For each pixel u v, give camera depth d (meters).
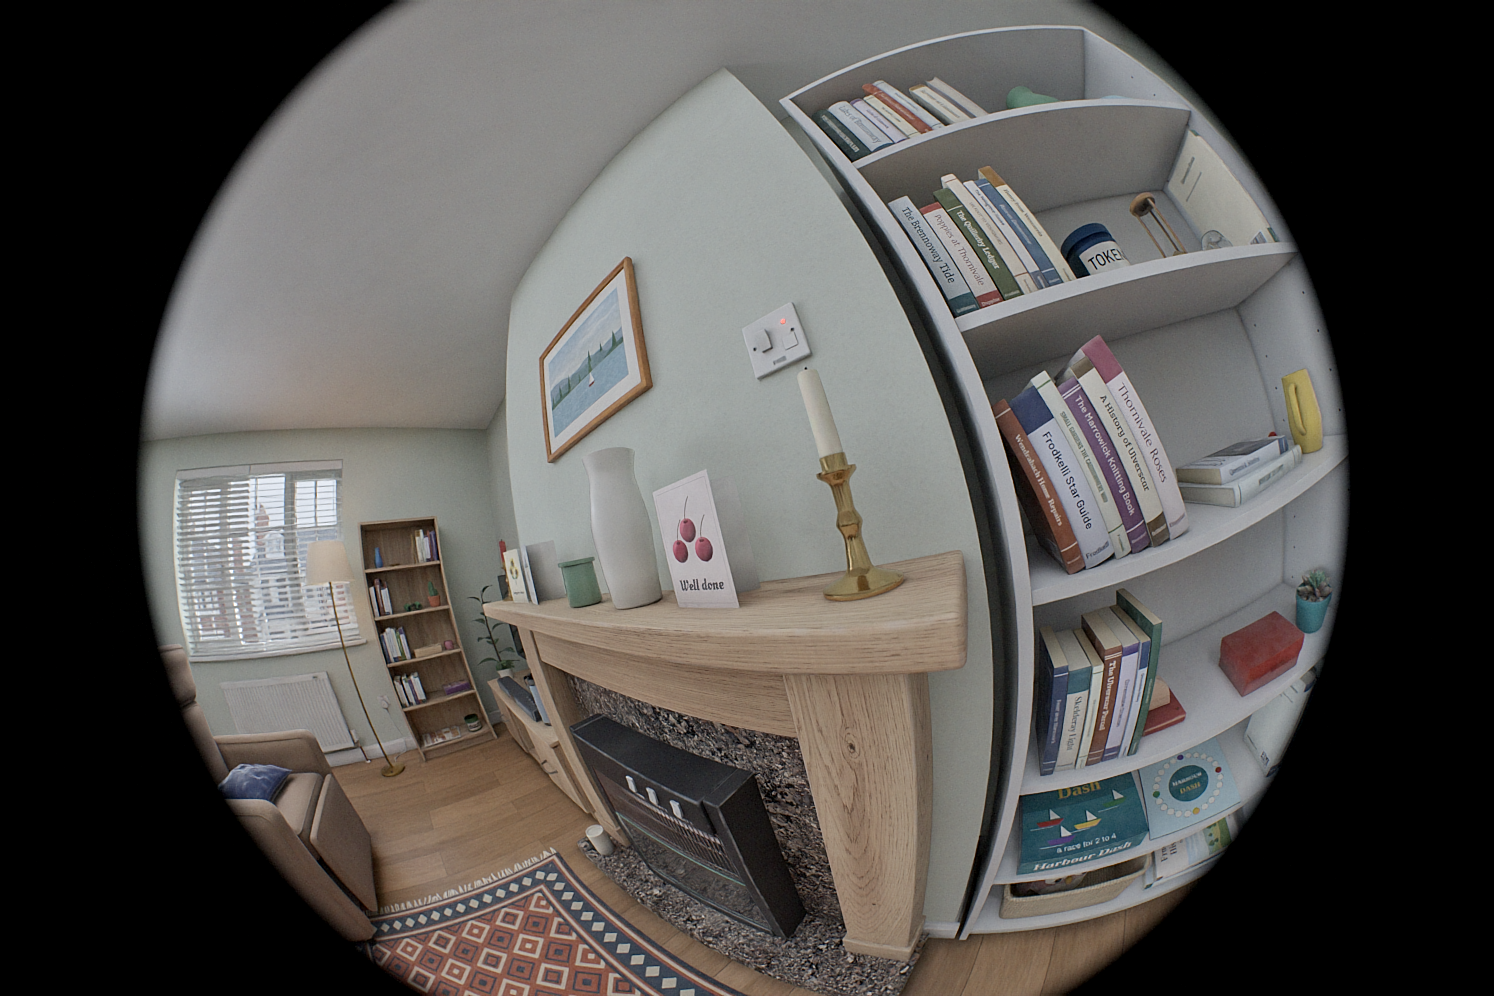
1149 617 0.184
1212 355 0.169
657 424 0.579
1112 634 0.222
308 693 0.635
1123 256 0.167
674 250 0.547
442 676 1.565
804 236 0.397
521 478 1.012
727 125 0.458
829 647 0.211
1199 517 0.152
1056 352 0.374
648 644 0.326
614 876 0.564
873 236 0.604
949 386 0.531
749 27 0.310
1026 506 0.361
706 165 0.495
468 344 1.363
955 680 0.315
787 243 0.414
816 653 0.217
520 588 0.773
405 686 1.200
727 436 0.492
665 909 0.437
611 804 0.638
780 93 0.571
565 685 0.855
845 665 0.204
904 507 0.355
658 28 0.278
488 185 0.617
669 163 0.560
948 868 0.263
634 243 0.623
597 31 0.237
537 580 0.749
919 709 0.278
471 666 1.796
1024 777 0.241
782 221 0.414
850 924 0.257
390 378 1.243
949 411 0.563
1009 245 0.249
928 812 0.281
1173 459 0.268
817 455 0.413
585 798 0.911
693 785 0.440
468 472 2.187
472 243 0.815
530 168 0.635
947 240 0.294
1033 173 0.261
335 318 0.650
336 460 1.268
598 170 0.754
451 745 1.268
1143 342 0.282
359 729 0.878
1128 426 0.199
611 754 0.555
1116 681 0.191
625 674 0.540
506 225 0.820
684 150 0.532
